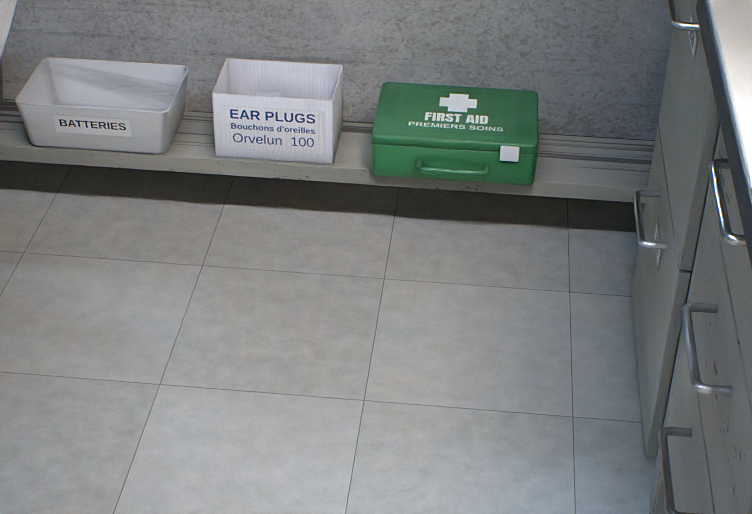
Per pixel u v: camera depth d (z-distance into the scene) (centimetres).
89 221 233.1
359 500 179.6
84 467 183.9
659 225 184.8
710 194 146.6
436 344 207.0
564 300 216.7
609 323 212.0
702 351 141.7
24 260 223.3
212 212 236.0
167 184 243.3
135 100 235.8
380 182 223.3
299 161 223.6
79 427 190.4
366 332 209.1
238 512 177.5
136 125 220.8
